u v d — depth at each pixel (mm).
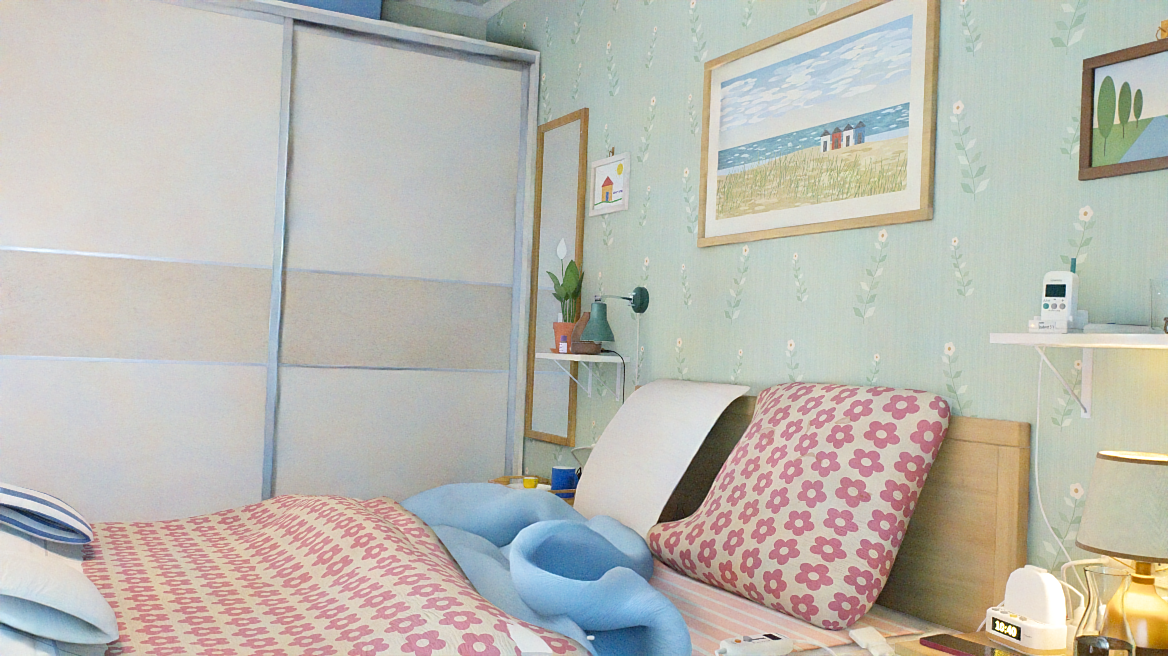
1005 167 2112
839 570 2016
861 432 2144
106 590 1839
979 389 2144
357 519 2115
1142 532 1536
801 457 2195
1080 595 1818
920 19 2324
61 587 1432
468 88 4036
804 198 2650
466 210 4035
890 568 2058
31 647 1360
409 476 3928
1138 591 1598
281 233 3659
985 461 2069
